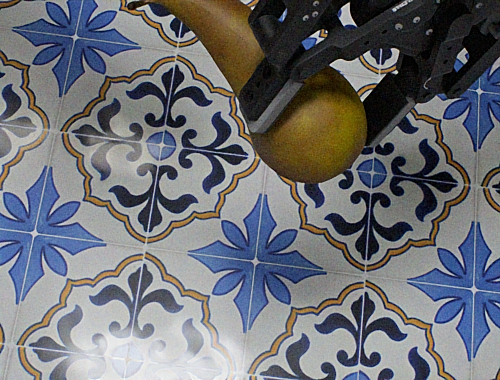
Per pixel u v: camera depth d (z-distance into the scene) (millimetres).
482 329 754
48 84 804
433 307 758
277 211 778
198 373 726
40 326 730
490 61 416
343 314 750
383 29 355
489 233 784
